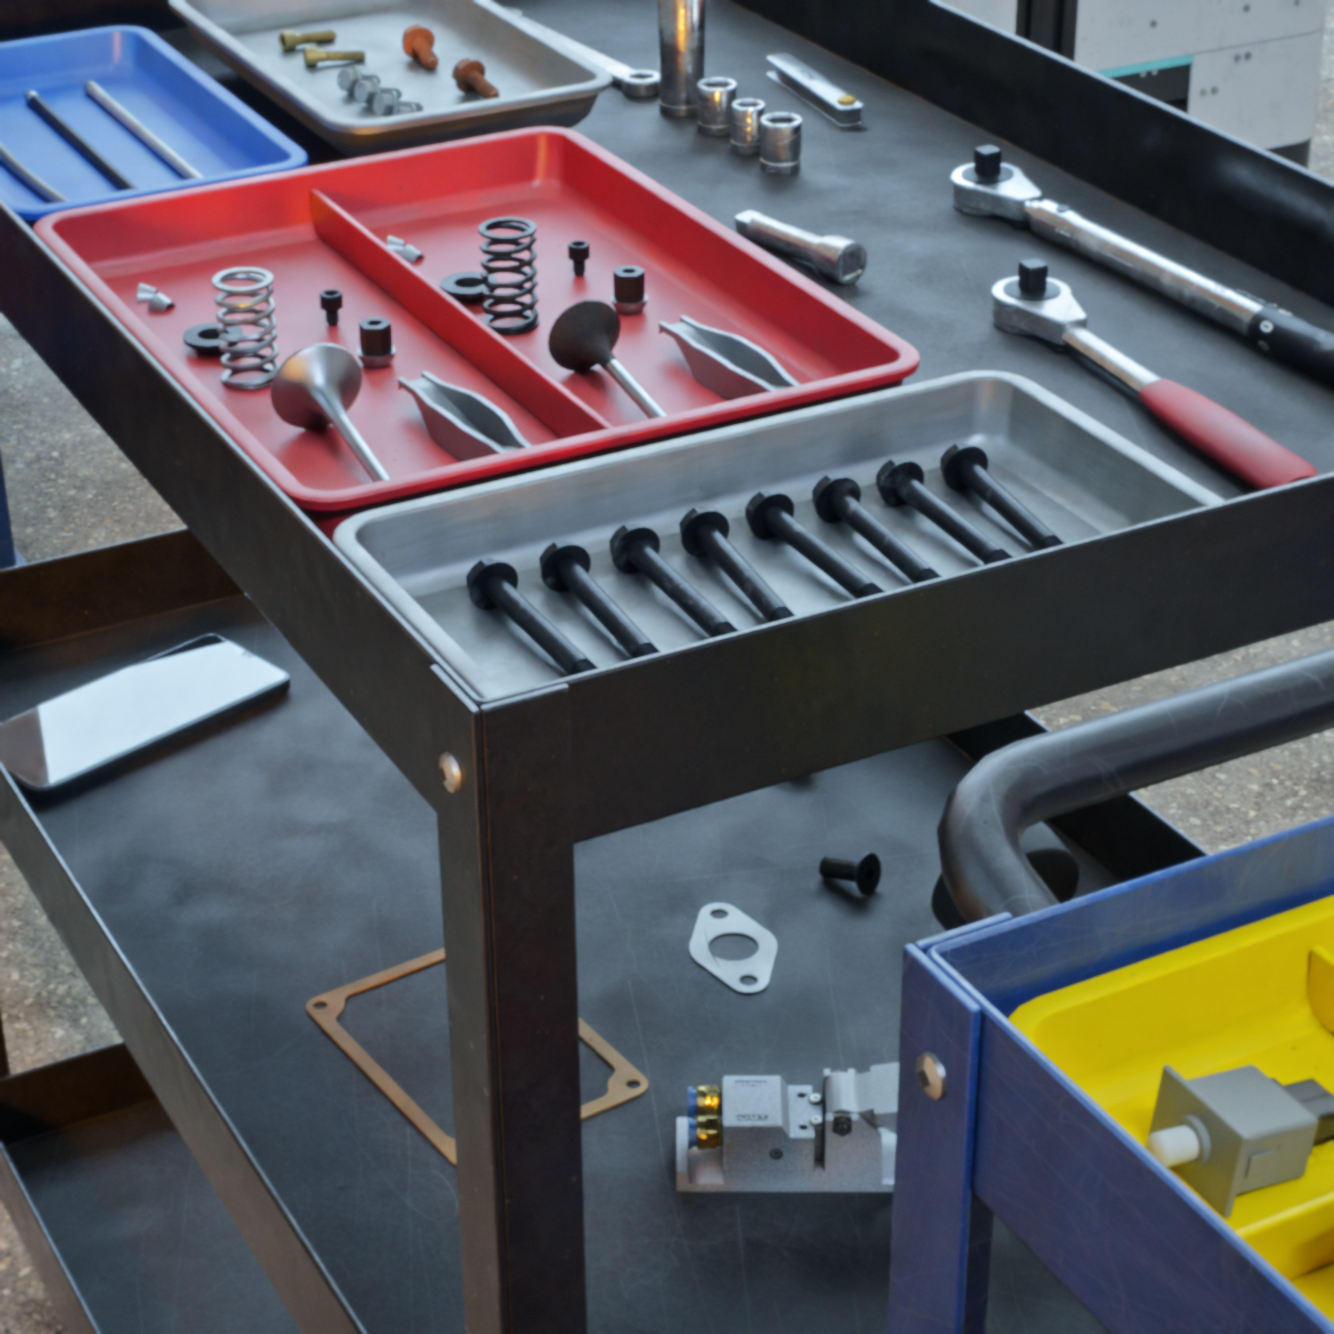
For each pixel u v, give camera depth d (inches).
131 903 54.62
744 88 55.31
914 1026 26.58
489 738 30.83
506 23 54.45
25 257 43.63
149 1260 65.53
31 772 58.12
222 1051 50.54
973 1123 26.18
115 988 50.51
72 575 63.23
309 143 52.70
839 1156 46.75
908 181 50.68
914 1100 26.95
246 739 59.92
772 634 32.25
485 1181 34.03
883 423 39.75
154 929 53.85
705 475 38.64
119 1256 65.66
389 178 48.61
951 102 53.73
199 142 52.37
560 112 51.02
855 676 33.13
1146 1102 27.32
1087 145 50.17
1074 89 50.11
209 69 56.61
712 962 52.71
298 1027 51.14
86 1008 82.27
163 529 109.07
